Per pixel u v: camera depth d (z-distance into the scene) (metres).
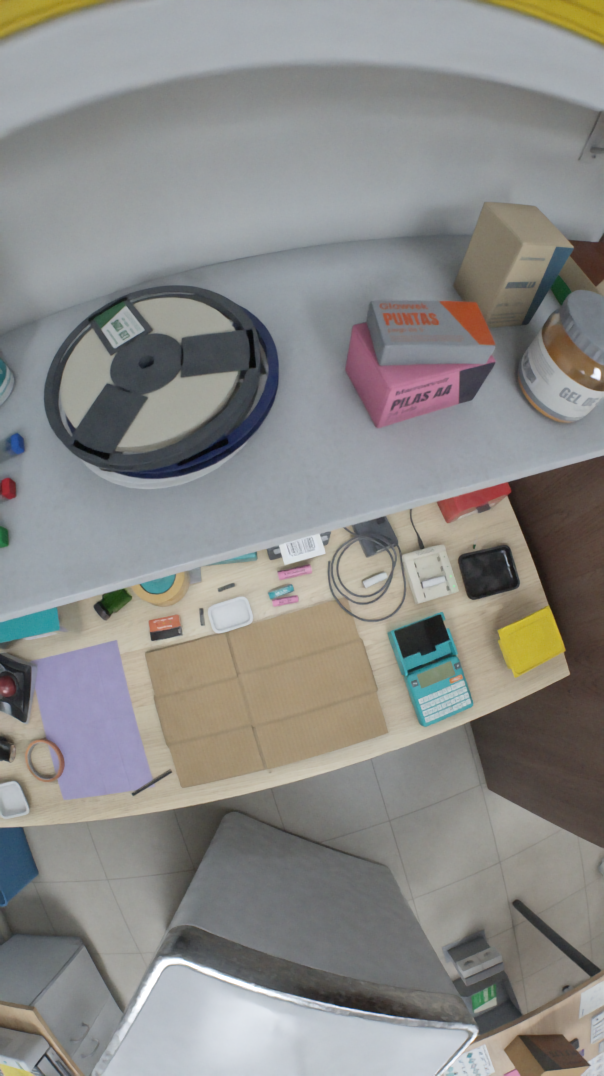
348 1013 0.525
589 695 0.836
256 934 0.729
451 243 0.417
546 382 0.318
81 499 0.324
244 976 0.562
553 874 1.411
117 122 0.221
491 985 1.125
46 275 0.336
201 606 0.851
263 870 1.080
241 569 0.872
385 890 1.196
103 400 0.309
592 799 0.840
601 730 0.799
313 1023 0.516
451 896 1.407
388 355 0.283
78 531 0.317
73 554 0.312
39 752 0.757
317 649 0.825
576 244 0.359
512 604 0.858
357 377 0.338
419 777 1.566
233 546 0.316
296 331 0.371
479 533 0.900
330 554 0.883
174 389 0.313
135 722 0.784
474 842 1.479
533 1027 0.634
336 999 0.553
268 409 0.332
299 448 0.338
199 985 0.542
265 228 0.372
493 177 0.343
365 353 0.304
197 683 0.803
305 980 0.600
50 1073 0.538
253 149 0.282
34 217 0.273
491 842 1.475
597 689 0.804
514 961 1.276
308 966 0.657
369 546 0.866
